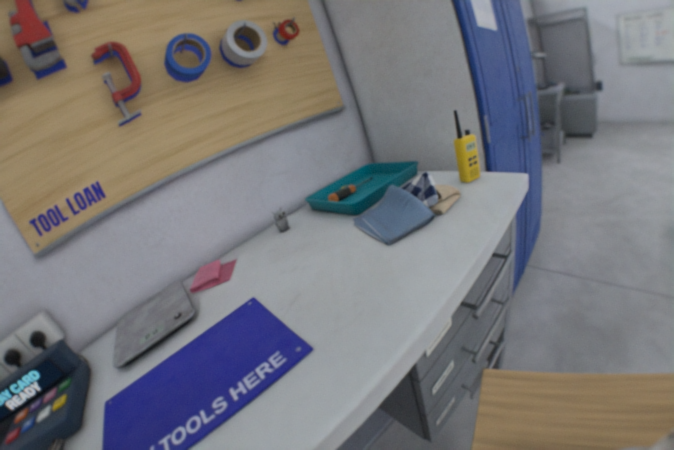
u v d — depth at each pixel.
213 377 0.317
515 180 0.549
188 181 0.634
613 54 2.570
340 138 0.932
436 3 0.539
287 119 0.769
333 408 0.242
